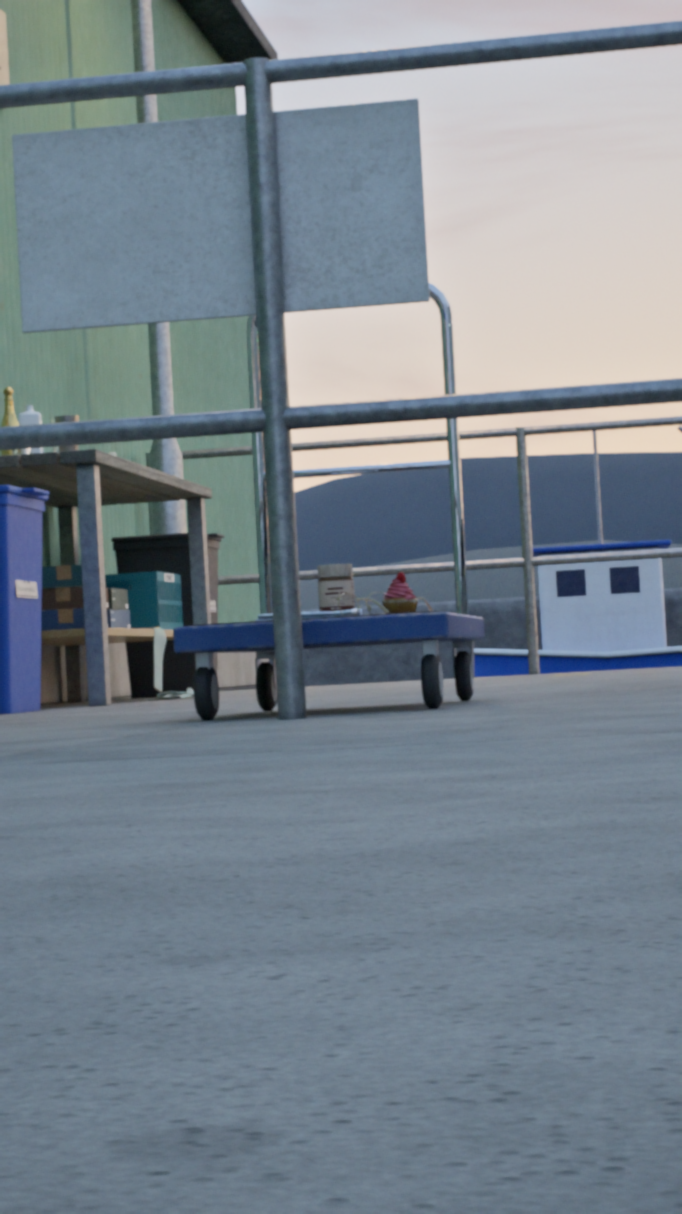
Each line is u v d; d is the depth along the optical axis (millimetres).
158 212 3914
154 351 9639
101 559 7260
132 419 3879
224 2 12182
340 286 3865
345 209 3866
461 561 4642
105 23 10447
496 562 10264
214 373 12508
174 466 9608
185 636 4003
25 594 6658
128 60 10887
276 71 3847
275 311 3838
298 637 3829
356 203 3864
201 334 12213
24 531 6668
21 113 8933
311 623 3971
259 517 4707
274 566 3830
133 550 9141
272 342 3835
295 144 3881
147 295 3914
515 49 3789
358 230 3862
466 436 10295
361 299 3859
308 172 3877
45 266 3941
